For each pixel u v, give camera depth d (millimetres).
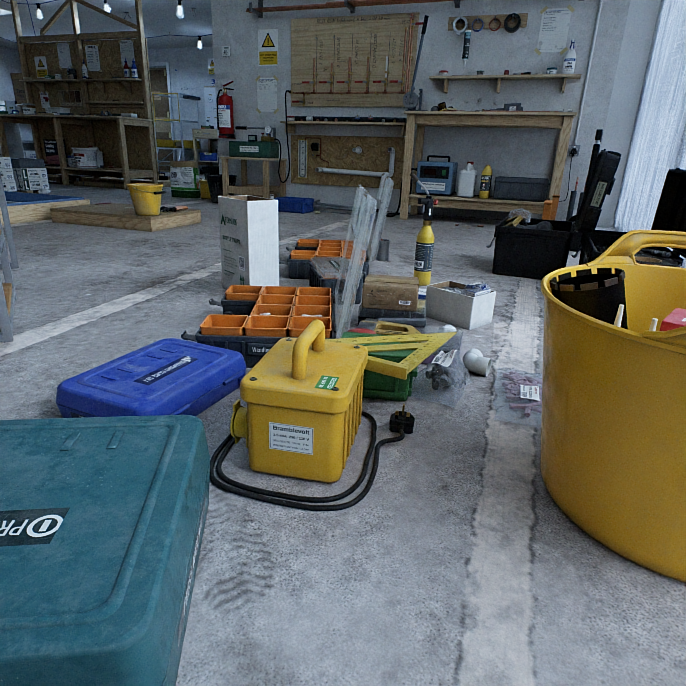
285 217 4236
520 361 1399
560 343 729
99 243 2849
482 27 4085
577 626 609
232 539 725
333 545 721
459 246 3158
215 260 2522
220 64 4969
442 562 698
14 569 472
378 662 557
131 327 1554
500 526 770
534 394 1152
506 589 658
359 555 705
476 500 826
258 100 4953
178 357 1145
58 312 1668
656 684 544
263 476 868
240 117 5074
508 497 836
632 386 616
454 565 693
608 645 586
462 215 4650
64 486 588
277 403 801
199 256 2601
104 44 6454
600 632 602
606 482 691
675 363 566
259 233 1823
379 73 4486
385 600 635
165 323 1600
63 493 576
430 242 2109
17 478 599
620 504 683
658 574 690
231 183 5076
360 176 4836
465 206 4190
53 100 6990
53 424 711
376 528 756
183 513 571
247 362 1288
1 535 511
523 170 4359
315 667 549
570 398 721
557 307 714
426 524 768
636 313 979
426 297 1737
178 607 513
